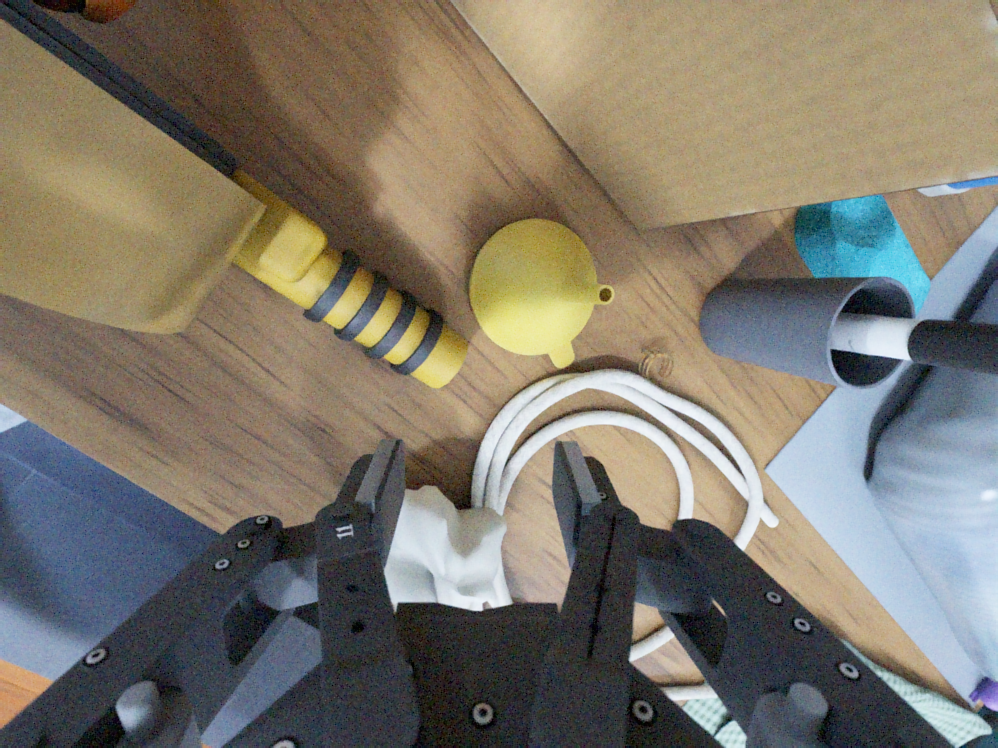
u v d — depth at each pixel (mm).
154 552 698
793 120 142
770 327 235
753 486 309
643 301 274
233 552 101
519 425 258
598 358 274
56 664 695
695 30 140
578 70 190
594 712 63
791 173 158
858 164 139
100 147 100
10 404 203
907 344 191
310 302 194
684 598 109
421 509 221
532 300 221
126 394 214
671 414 288
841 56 118
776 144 153
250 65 200
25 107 91
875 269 275
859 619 390
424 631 84
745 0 124
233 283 216
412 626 85
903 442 306
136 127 103
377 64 213
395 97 217
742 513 330
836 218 271
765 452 324
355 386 240
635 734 68
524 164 239
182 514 780
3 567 649
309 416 238
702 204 204
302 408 236
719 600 95
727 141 166
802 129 142
